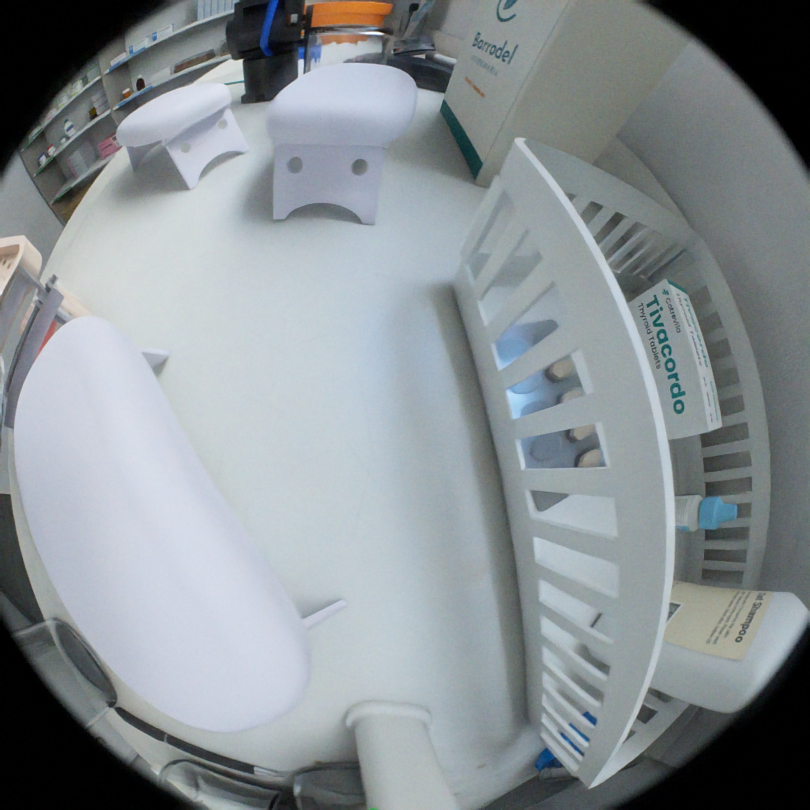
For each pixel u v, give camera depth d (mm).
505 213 156
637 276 142
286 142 82
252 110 153
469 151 154
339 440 106
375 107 75
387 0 352
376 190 116
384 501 104
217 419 98
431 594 97
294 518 96
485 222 85
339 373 112
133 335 96
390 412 112
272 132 78
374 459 107
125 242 103
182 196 118
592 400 57
